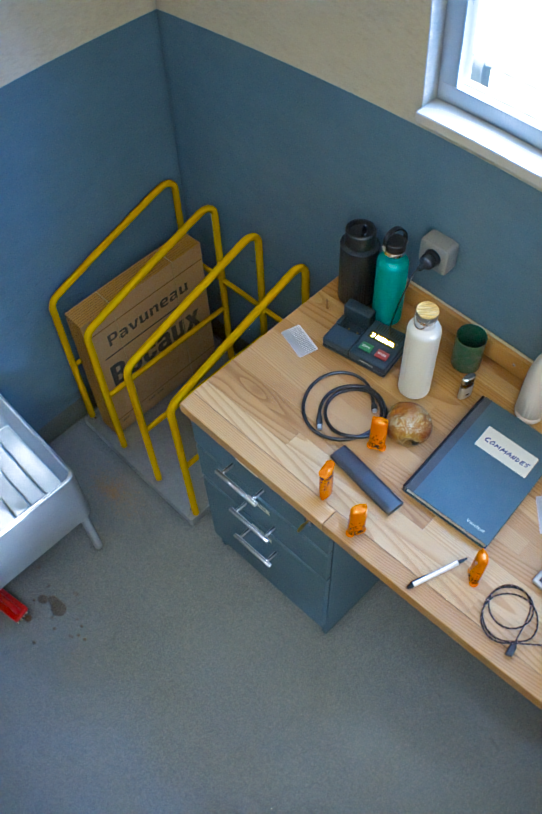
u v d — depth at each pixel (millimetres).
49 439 2625
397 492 1579
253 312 1983
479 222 1554
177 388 2706
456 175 1519
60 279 2231
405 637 2180
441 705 2048
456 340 1702
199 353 2688
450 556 1487
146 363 2489
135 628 2232
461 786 1901
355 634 2195
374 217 1802
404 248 1658
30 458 2313
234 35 1739
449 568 1463
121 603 2281
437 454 1602
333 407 1712
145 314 2339
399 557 1492
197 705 2085
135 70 1967
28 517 1972
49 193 2007
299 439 1667
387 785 1920
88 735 2034
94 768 1975
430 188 1600
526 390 1584
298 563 1890
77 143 1976
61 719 2063
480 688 2069
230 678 2131
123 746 2014
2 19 1578
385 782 1925
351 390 1730
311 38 1564
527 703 2029
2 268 2035
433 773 1930
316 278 2155
